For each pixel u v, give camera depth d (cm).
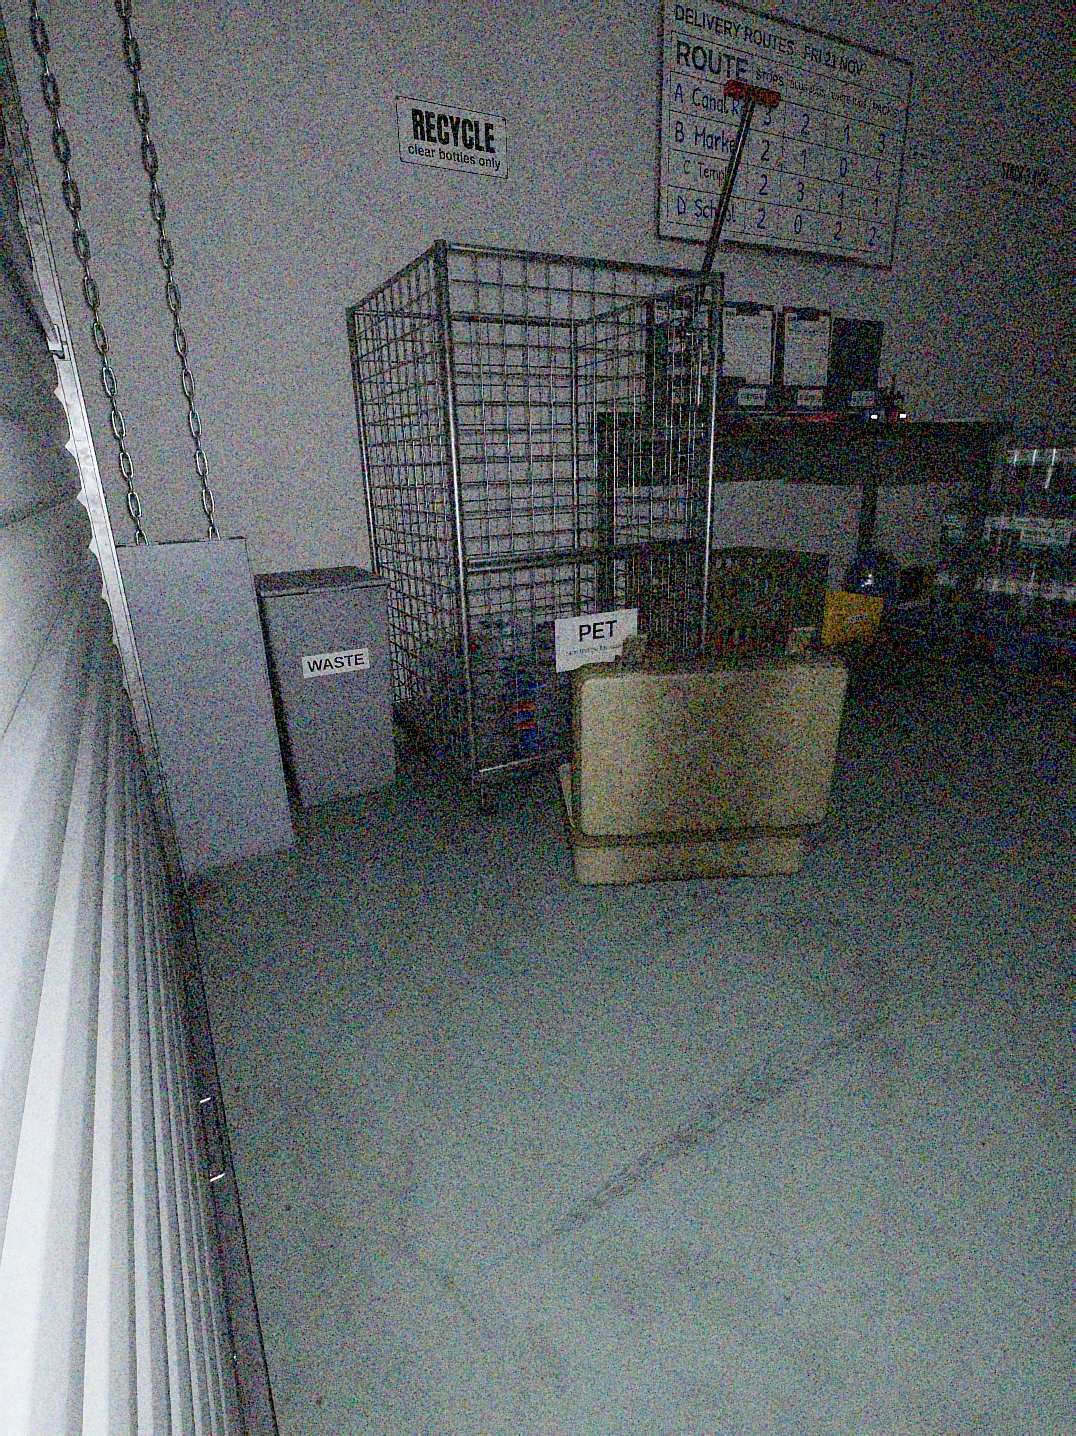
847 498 282.0
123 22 147.4
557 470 215.5
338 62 166.4
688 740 122.3
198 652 139.2
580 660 164.3
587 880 138.6
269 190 166.7
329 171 171.3
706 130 211.8
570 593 234.0
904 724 219.7
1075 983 111.1
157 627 134.7
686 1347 67.1
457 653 187.8
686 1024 105.6
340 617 167.0
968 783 179.3
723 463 242.7
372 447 192.7
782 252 230.2
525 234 196.7
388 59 170.9
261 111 162.1
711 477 168.1
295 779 175.6
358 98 170.1
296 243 172.0
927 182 258.2
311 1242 77.4
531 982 115.3
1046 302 306.8
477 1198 81.5
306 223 171.9
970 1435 60.5
